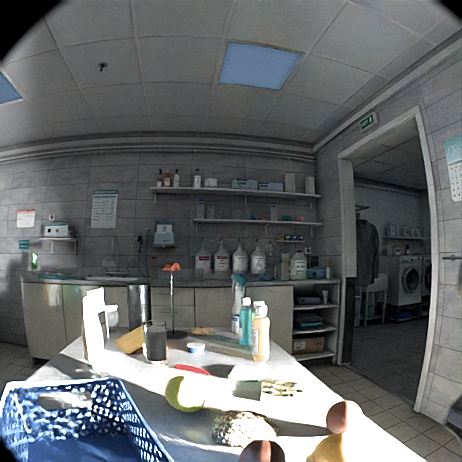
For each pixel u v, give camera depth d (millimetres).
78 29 1074
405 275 4136
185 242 2951
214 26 1327
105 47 1347
